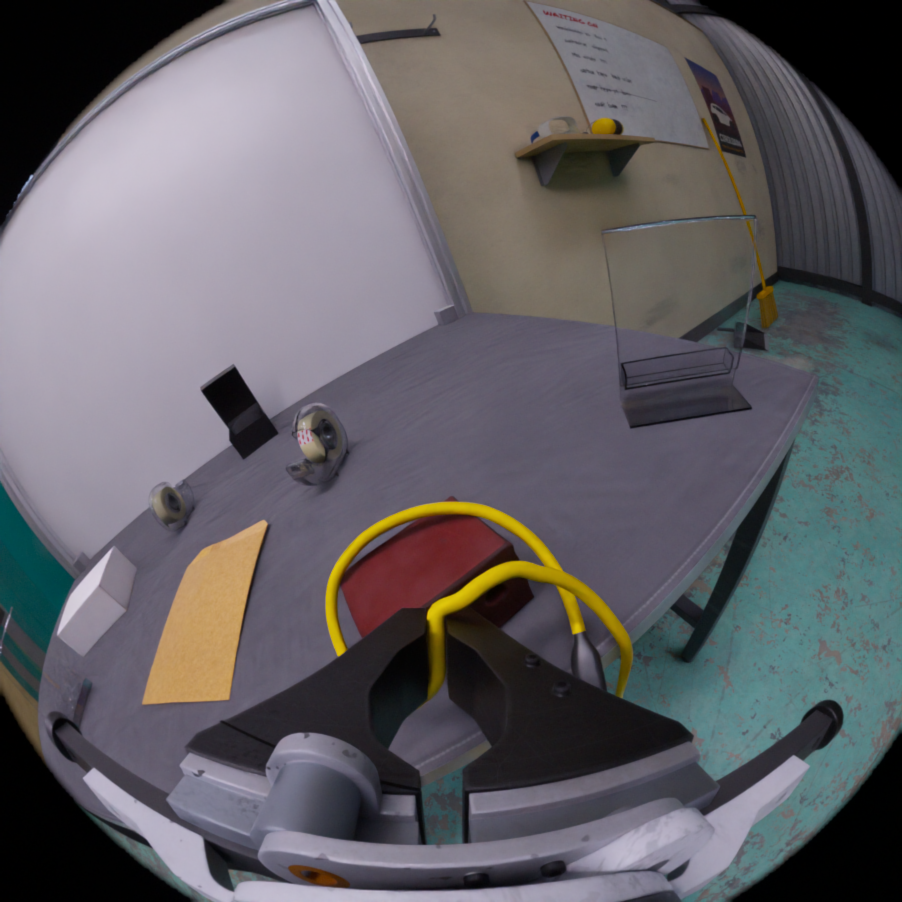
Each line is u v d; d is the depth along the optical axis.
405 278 0.687
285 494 0.362
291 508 0.331
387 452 0.350
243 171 0.431
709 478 0.180
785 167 1.282
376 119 0.467
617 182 1.049
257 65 0.293
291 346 0.638
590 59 0.707
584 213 1.056
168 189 0.368
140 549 0.423
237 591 0.244
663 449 0.214
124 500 0.557
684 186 1.199
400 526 0.251
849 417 0.828
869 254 0.993
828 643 0.428
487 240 0.962
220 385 0.550
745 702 0.463
